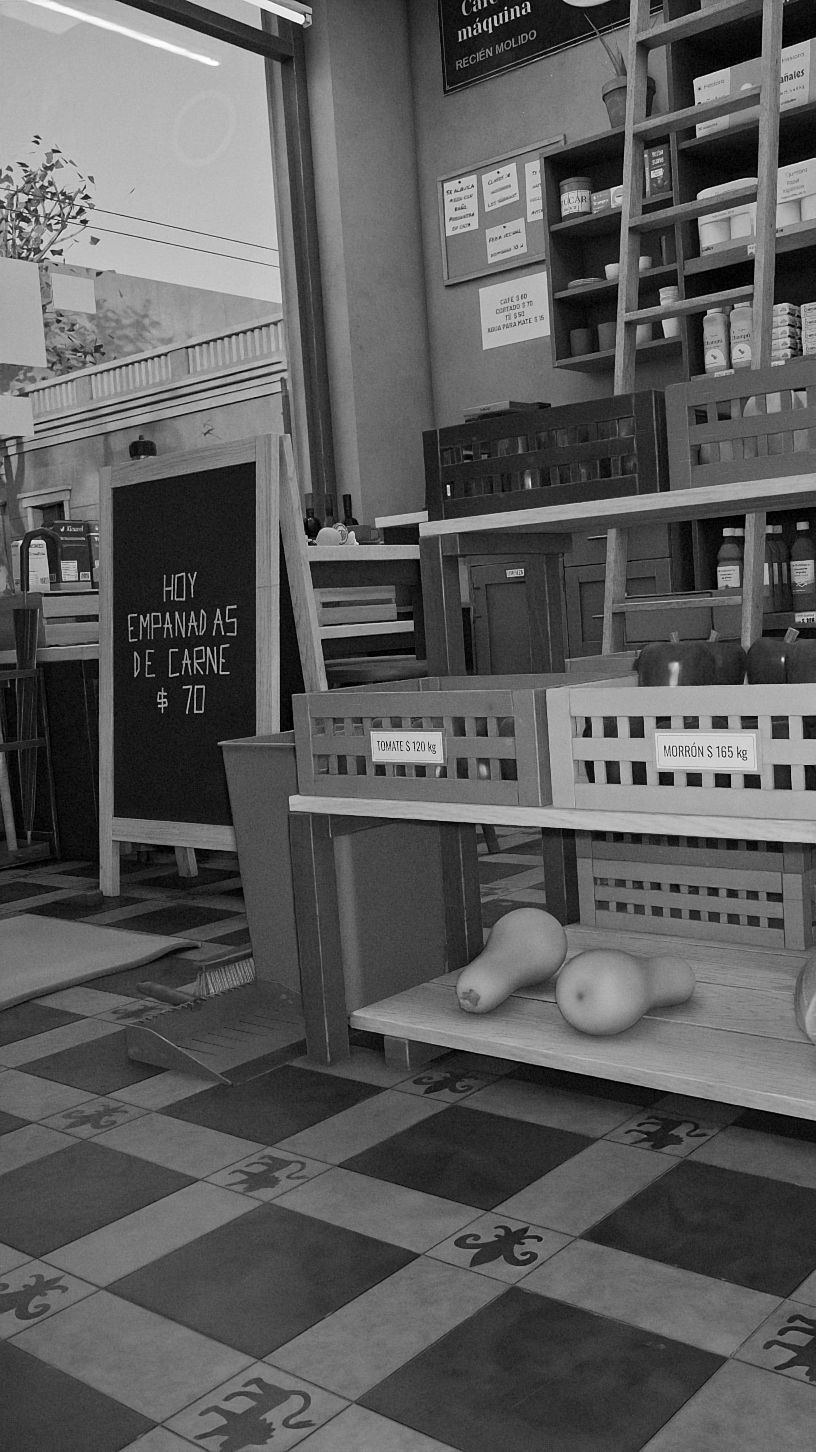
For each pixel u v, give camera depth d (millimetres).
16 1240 1254
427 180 4908
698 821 1311
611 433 1681
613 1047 1509
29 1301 1136
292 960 1935
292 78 4608
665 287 4129
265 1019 1899
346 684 4631
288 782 1883
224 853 3338
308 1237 1221
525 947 1725
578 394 4591
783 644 1398
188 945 2344
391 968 1919
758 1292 1068
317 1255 1185
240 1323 1077
